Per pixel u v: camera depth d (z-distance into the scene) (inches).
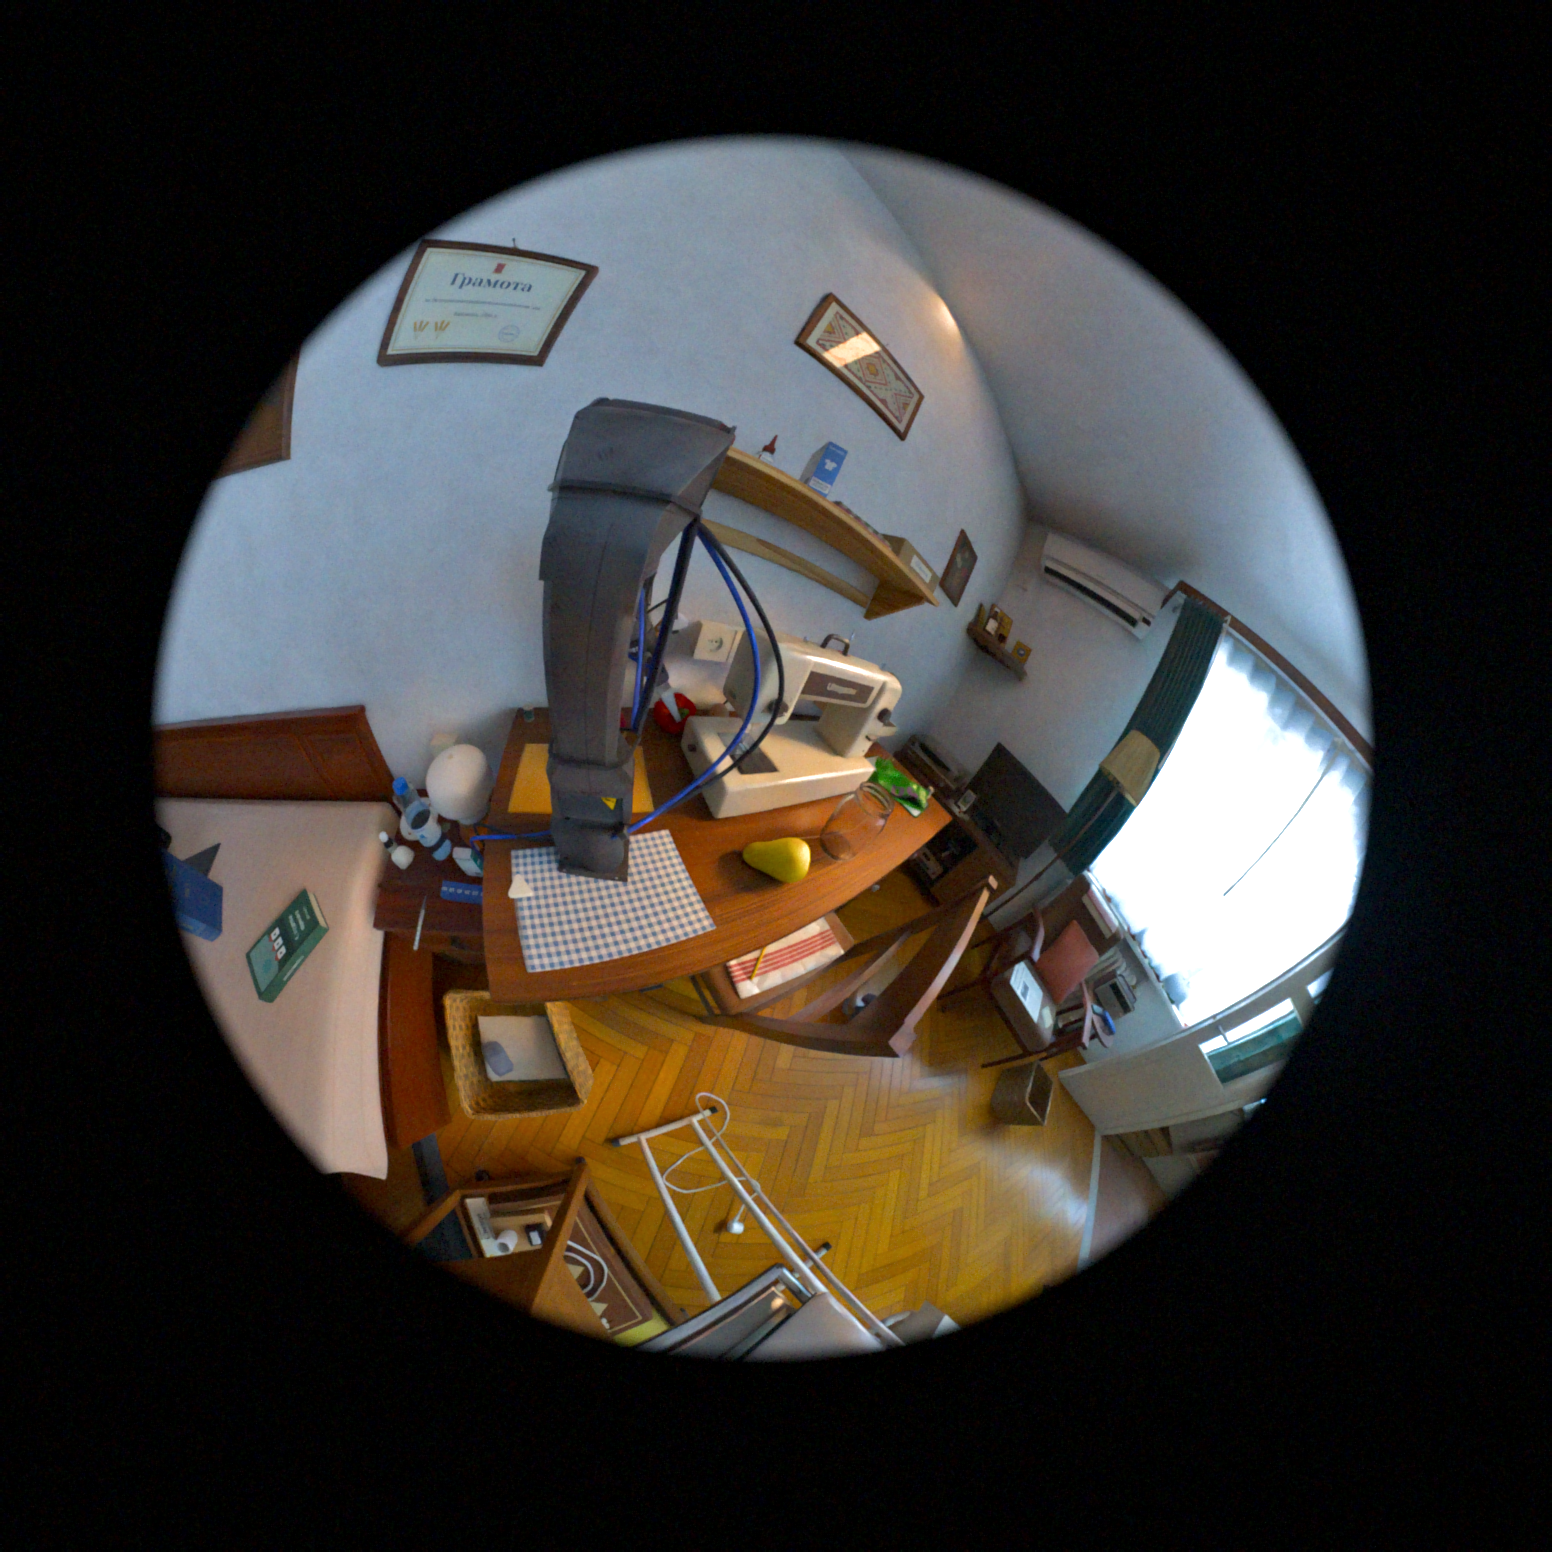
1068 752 35.27
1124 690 20.75
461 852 10.53
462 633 10.74
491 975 4.31
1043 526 27.30
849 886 16.08
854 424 12.25
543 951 6.63
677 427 2.33
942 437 13.71
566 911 8.68
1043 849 38.97
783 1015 26.28
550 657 4.26
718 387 7.39
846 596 26.75
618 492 2.67
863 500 19.37
